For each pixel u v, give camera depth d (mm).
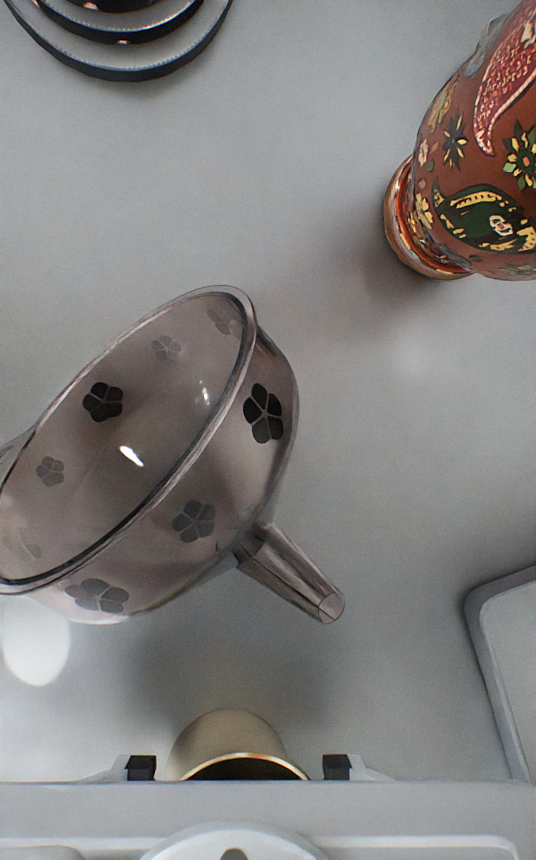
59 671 260
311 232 275
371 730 281
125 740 264
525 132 148
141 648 265
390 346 281
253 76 270
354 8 277
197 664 268
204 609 269
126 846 163
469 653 288
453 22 284
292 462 274
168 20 256
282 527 274
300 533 275
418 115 282
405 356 282
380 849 164
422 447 283
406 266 282
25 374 257
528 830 169
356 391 278
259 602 272
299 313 274
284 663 274
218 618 270
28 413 257
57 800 183
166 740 267
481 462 288
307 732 276
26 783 195
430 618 285
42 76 257
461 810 180
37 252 257
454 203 190
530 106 144
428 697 285
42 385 258
